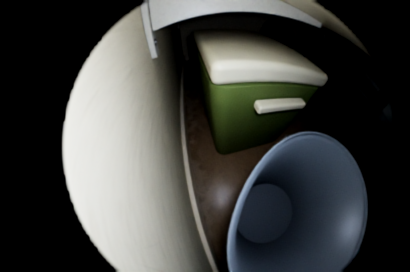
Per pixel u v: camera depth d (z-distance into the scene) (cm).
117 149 6.4
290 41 53.2
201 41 16.3
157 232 8.3
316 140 15.1
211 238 26.6
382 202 28.2
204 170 36.0
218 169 36.6
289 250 18.7
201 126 43.4
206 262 17.4
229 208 31.3
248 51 13.6
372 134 56.9
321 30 50.4
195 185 32.8
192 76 59.7
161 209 11.3
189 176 29.4
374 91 45.3
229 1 8.2
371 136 58.6
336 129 52.4
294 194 30.7
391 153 31.7
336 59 82.8
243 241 22.7
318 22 10.0
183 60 61.0
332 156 16.2
